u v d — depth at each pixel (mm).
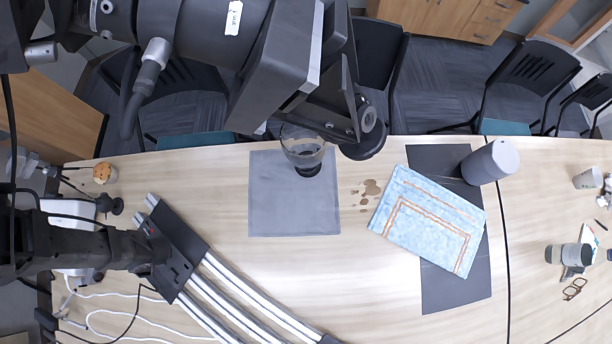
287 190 505
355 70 173
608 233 420
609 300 353
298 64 72
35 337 781
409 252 460
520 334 374
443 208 475
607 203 452
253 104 92
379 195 498
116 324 408
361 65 655
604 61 1694
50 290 1042
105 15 55
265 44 66
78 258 187
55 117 945
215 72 612
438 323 409
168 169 529
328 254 466
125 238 290
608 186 434
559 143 525
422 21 1347
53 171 370
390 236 461
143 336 404
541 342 356
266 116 103
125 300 430
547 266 420
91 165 542
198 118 1412
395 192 491
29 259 128
